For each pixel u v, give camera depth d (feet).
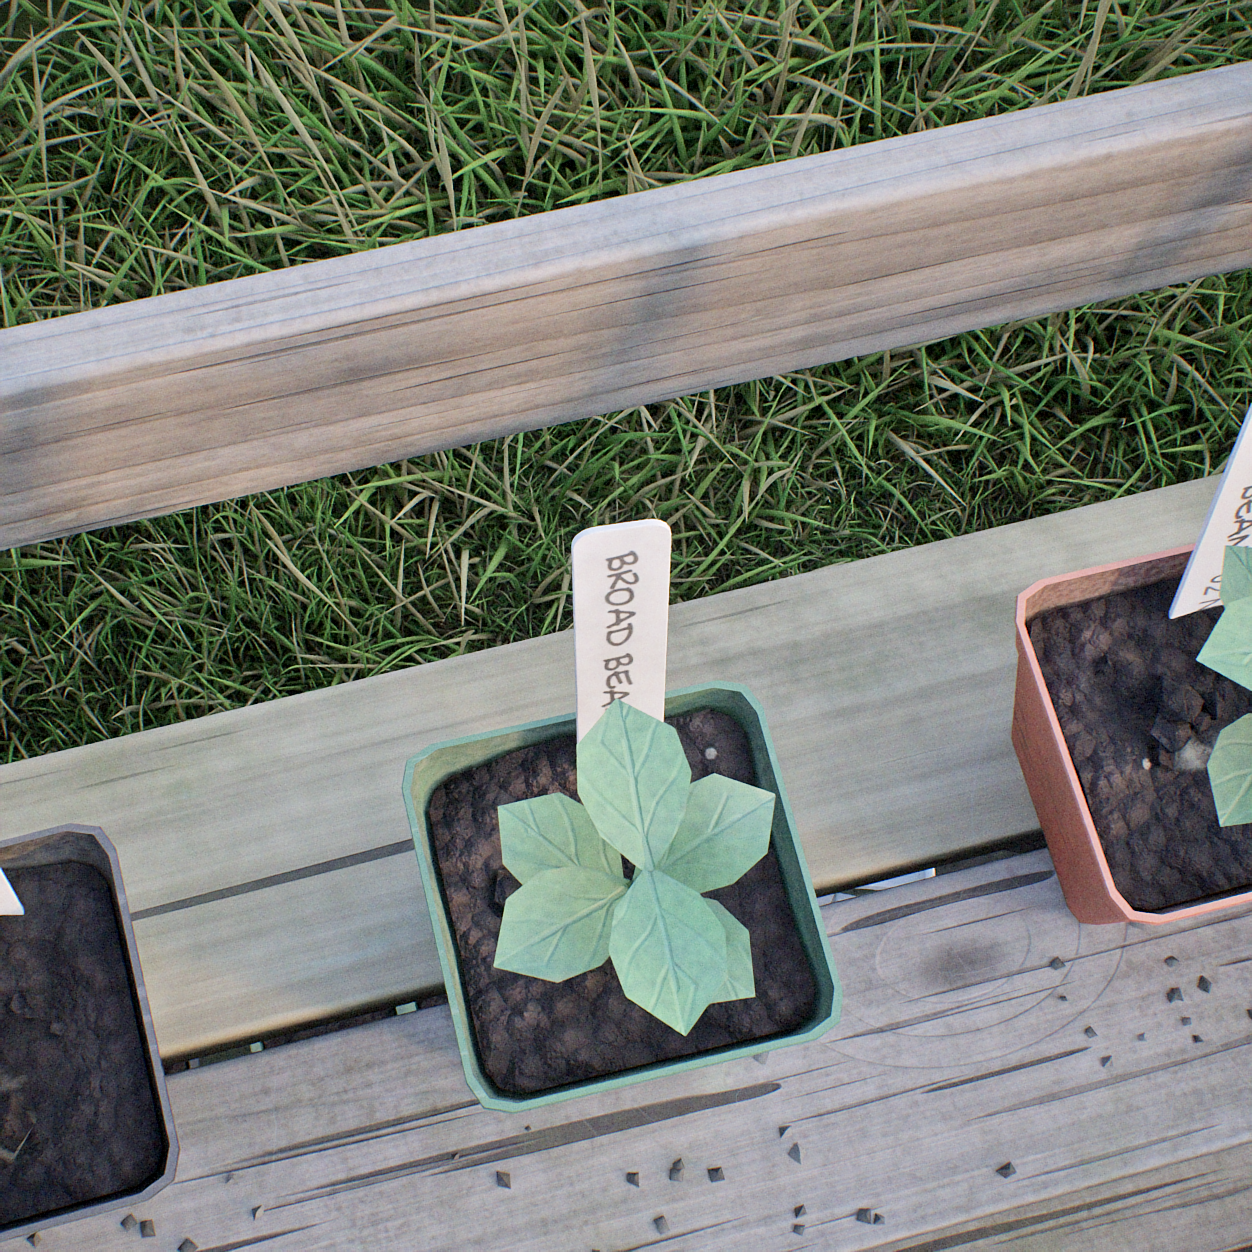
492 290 1.664
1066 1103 1.850
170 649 5.829
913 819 1.932
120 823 1.906
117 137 6.307
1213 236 1.925
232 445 1.798
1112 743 1.719
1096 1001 1.881
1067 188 1.759
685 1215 1.807
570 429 6.240
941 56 6.566
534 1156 1.819
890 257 1.793
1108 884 1.646
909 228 1.752
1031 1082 1.855
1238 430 6.212
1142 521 2.040
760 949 1.657
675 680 1.969
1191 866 1.693
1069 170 1.730
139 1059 1.613
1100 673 1.754
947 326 1.957
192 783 1.920
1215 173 1.806
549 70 6.653
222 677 5.854
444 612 6.026
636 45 6.558
